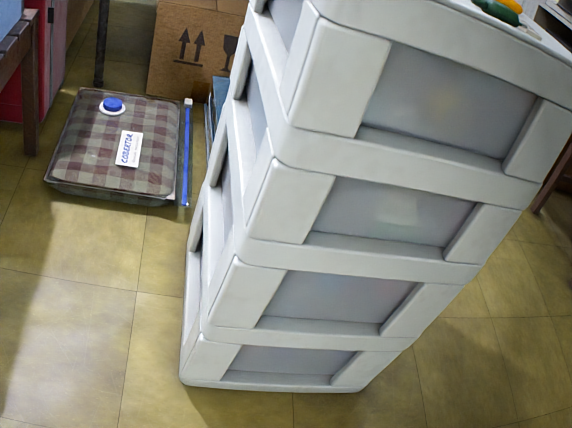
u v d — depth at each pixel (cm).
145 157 108.9
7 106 116.2
